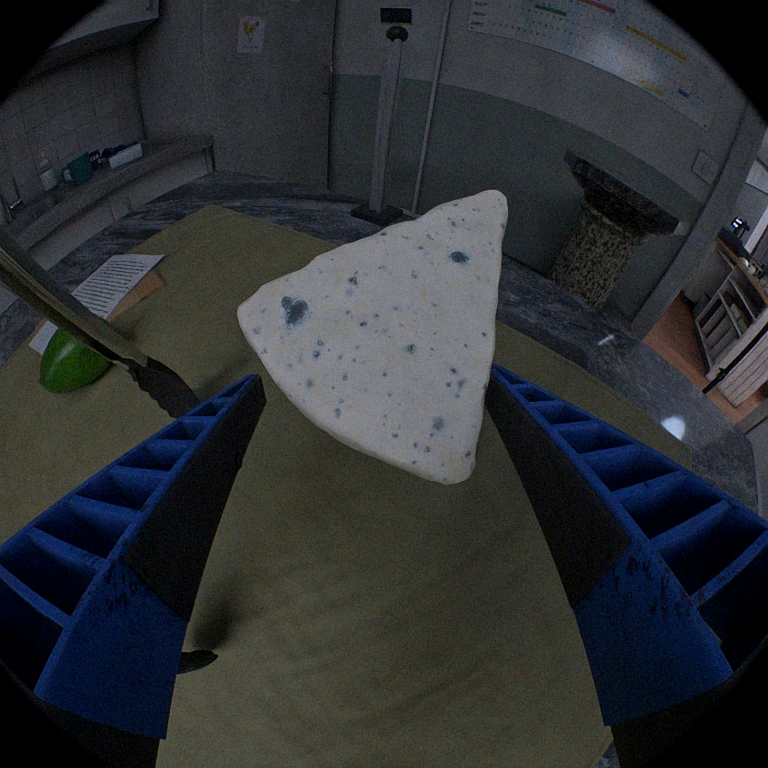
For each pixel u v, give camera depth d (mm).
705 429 271
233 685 122
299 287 89
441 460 82
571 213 859
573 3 271
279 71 691
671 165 499
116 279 326
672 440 257
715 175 395
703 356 1764
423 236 93
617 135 559
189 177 735
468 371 87
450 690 133
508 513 210
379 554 189
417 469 83
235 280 333
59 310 76
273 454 222
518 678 135
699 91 241
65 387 200
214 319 295
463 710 123
